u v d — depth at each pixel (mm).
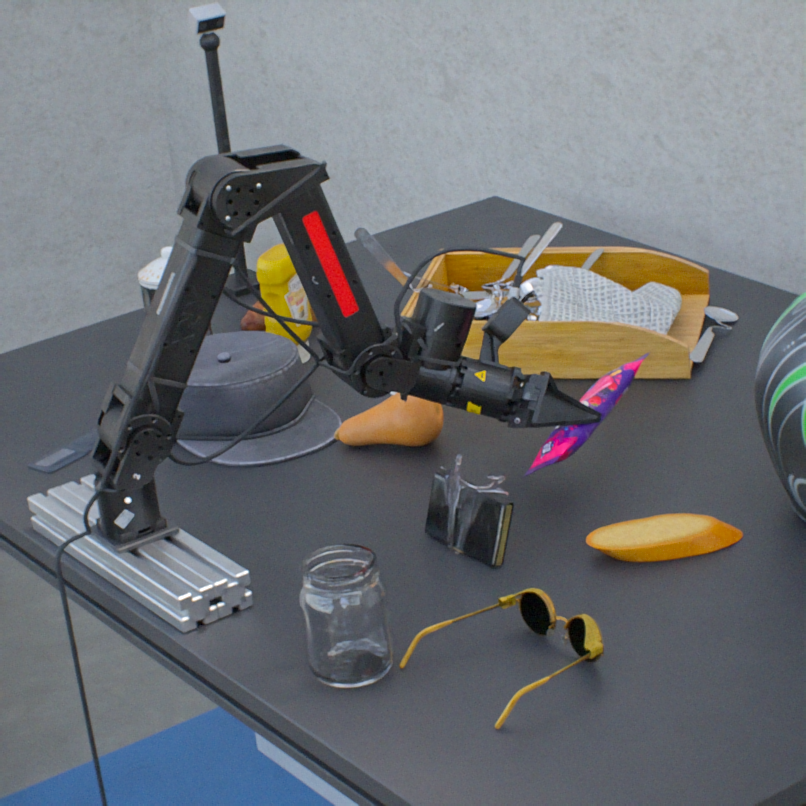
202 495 2394
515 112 3339
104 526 2212
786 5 2799
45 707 3700
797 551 2148
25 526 2364
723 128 2974
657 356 2552
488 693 1960
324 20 3679
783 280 2977
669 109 3051
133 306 4323
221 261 2148
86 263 4232
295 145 3885
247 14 3871
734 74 2921
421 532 2264
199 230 2131
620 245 3000
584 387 2567
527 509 2290
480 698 1953
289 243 2199
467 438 2467
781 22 2817
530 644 2033
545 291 2631
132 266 4296
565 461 2388
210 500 2381
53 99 4089
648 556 2151
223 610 2131
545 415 2294
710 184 3034
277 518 2325
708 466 2342
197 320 2158
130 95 4184
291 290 2670
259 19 3844
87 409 2646
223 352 2571
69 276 4218
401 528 2277
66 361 2797
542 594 2028
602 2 3091
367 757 1881
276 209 2136
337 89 3716
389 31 3537
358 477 2400
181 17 4063
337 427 2517
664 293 2692
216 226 2137
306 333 2710
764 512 2231
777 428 2138
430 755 1875
